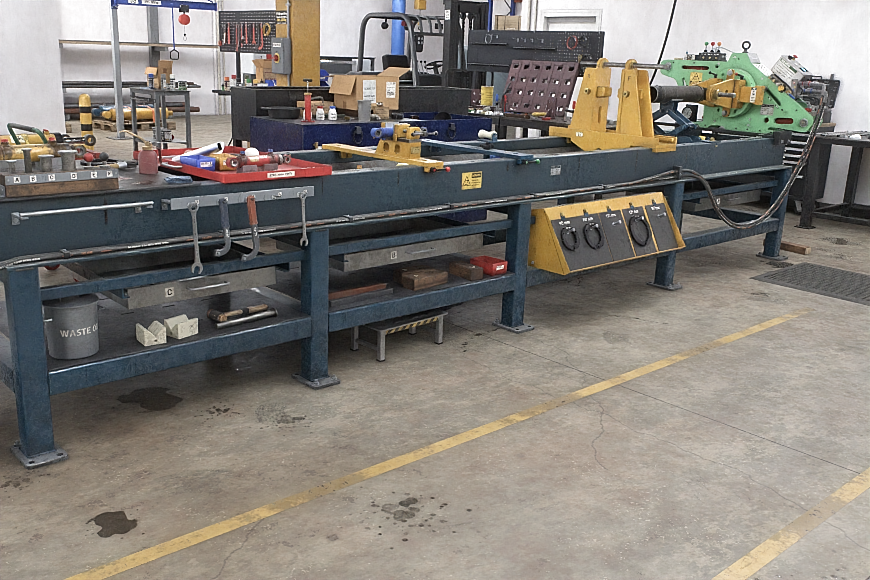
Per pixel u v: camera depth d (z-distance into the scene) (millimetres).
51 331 3307
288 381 4114
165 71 11178
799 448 3604
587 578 2650
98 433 3499
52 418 3620
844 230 8421
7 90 8509
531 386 4165
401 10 19929
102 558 2660
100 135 14211
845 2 8936
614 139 5896
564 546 2818
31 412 3208
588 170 5285
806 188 8390
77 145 3686
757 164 6705
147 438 3471
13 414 3645
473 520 2954
